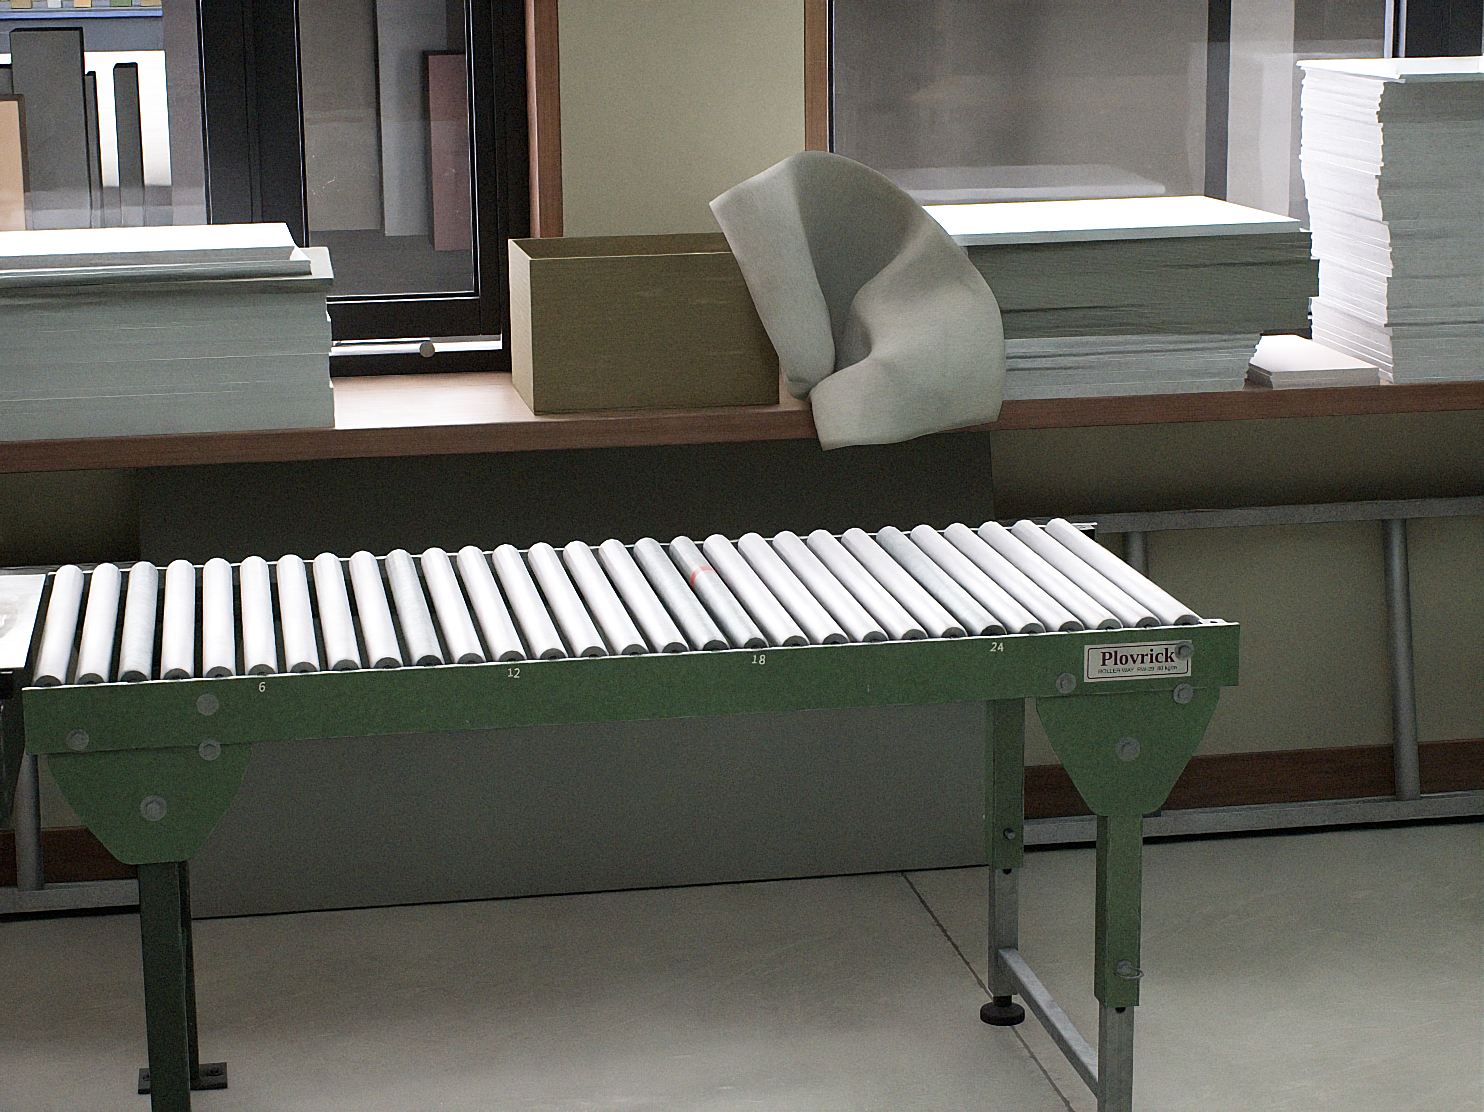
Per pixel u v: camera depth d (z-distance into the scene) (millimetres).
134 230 3521
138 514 3560
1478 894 3581
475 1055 3124
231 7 3605
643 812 3636
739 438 3447
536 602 2768
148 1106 3003
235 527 3576
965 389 3419
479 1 3669
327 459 3372
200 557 3567
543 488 3638
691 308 3450
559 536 3638
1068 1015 3214
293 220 3687
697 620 2693
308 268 3349
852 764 3681
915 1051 3120
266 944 3462
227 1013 3250
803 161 3455
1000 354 3428
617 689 2608
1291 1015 3206
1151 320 3508
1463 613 3944
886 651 2643
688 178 3645
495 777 3609
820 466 3695
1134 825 2726
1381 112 3545
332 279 3327
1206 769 3916
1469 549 3926
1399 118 3547
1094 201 3768
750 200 3410
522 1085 3044
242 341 3348
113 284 3294
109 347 3322
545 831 3615
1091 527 3112
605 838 3627
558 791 3621
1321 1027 3172
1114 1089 2784
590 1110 2980
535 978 3343
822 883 3650
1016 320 3480
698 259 3439
